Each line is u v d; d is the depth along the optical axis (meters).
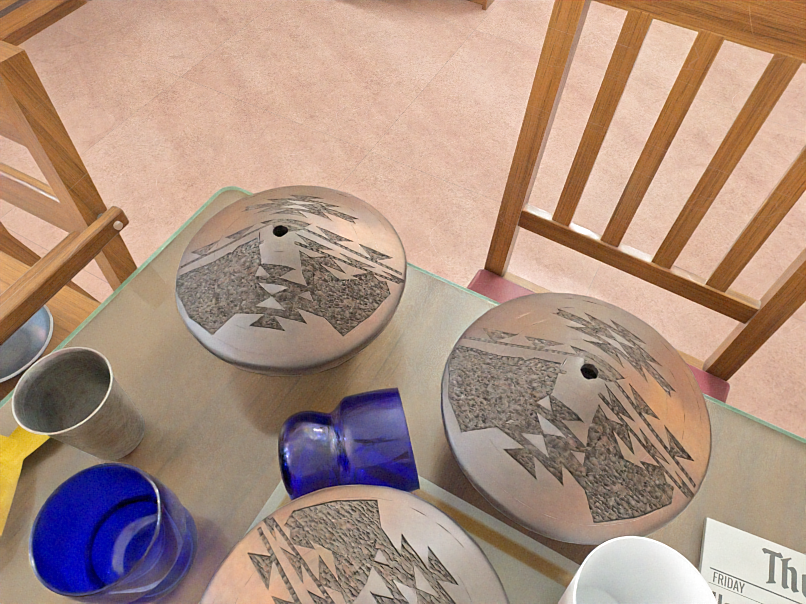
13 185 0.684
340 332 0.445
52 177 0.581
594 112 0.719
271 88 1.982
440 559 0.347
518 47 2.126
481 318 0.459
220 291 0.452
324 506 0.373
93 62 2.061
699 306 1.482
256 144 1.821
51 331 0.749
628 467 0.374
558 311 0.446
